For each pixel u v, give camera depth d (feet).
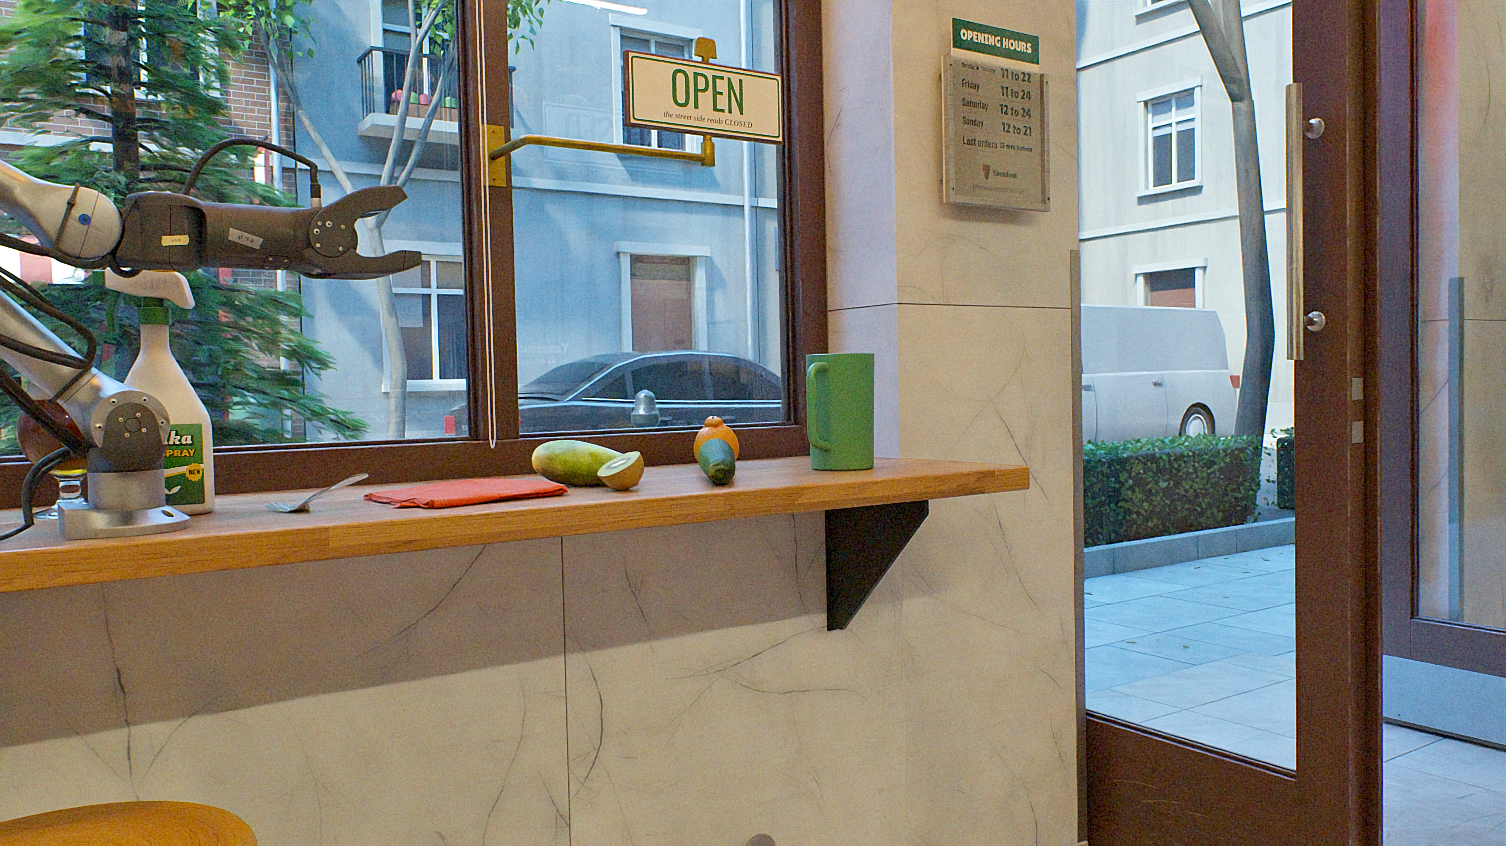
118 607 4.069
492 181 5.458
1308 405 5.795
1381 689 5.705
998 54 6.325
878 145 6.174
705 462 4.884
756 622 5.618
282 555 3.544
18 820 3.328
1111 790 6.980
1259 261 22.205
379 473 5.187
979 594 6.476
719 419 5.653
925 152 6.188
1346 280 5.602
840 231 6.485
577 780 5.089
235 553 3.468
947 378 6.309
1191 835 6.498
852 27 6.323
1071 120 6.841
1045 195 6.530
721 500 4.447
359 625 4.542
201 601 4.219
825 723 5.870
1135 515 19.241
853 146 6.356
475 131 5.419
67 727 3.987
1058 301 6.803
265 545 3.516
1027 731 6.716
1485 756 9.081
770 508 4.578
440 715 4.734
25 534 3.527
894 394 6.141
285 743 4.393
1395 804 8.117
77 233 3.370
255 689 4.329
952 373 6.330
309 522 3.684
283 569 4.378
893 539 5.417
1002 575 6.577
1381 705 5.708
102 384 3.447
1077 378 6.898
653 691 5.299
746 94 5.739
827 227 6.586
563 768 5.050
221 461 4.817
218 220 3.612
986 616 6.510
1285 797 5.990
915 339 6.172
